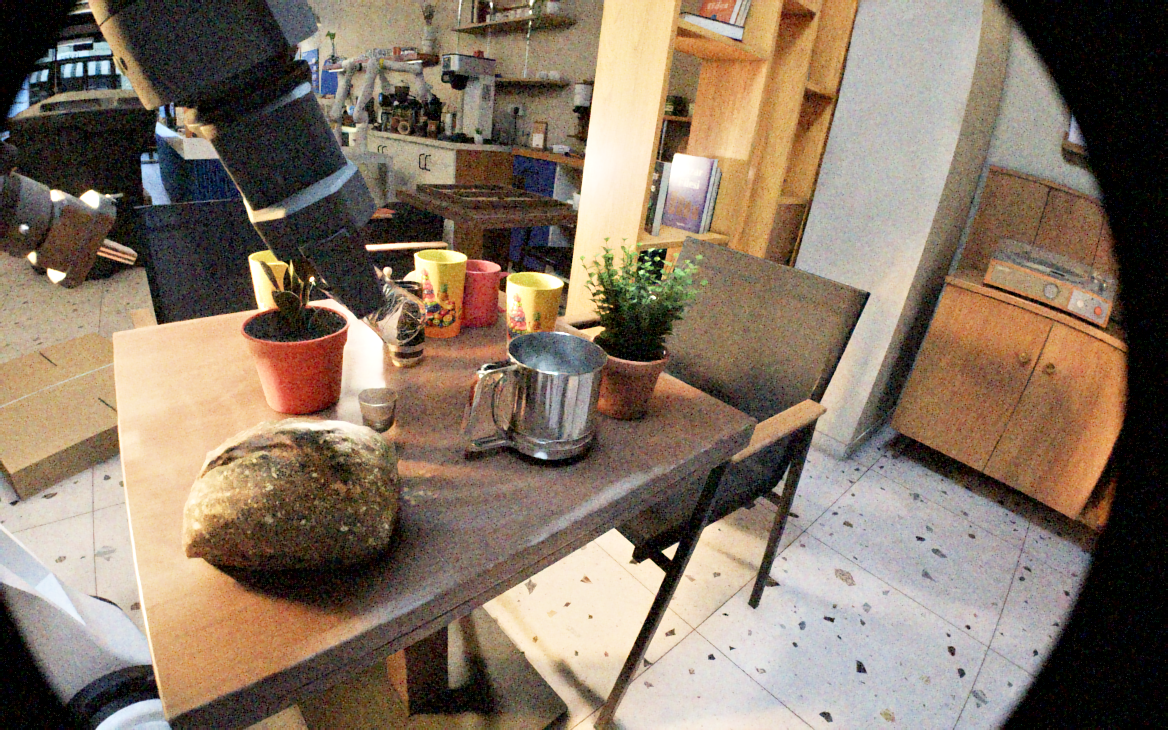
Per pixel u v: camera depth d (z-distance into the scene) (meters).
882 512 1.686
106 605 0.424
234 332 0.758
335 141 0.227
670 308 0.575
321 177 0.228
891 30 1.506
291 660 0.315
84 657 0.327
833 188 1.791
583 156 3.361
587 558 1.400
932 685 1.077
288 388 0.556
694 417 0.663
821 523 1.614
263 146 0.208
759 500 1.700
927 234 1.580
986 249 1.875
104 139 2.754
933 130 1.492
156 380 0.608
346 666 0.346
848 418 1.919
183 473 0.463
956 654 1.156
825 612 1.283
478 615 1.178
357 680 0.996
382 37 5.553
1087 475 1.408
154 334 0.724
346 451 0.396
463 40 4.372
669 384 0.745
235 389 0.611
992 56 1.462
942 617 1.271
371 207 0.243
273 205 0.222
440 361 0.738
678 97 2.797
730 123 1.573
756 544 1.506
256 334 0.541
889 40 1.520
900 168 1.600
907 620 1.262
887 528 1.609
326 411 0.590
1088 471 1.405
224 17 0.175
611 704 0.944
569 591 1.292
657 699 1.043
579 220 1.526
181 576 0.359
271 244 0.228
